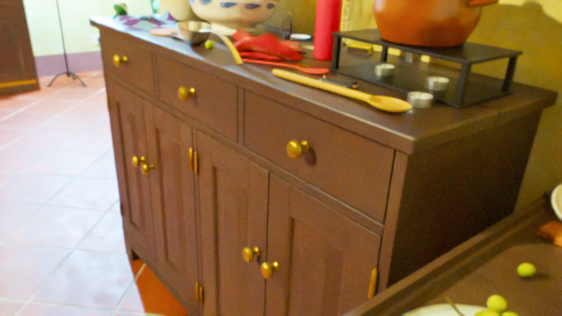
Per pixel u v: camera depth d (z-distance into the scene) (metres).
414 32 0.774
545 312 0.592
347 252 0.794
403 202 0.682
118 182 1.701
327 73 0.914
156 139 1.333
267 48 0.985
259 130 0.914
